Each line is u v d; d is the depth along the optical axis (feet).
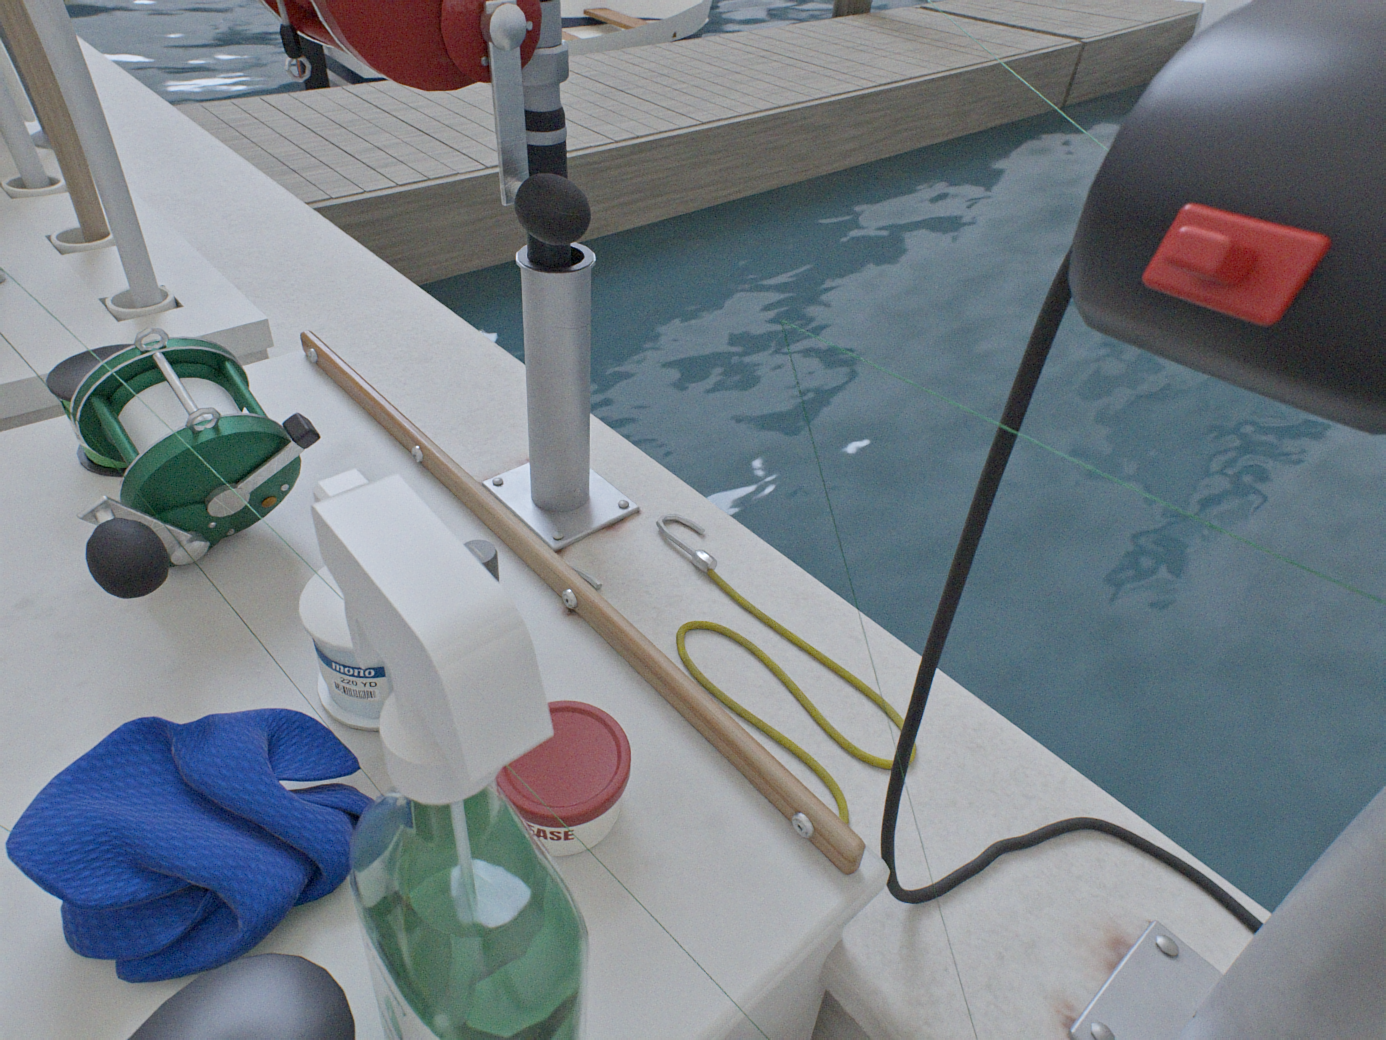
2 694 1.737
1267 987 1.351
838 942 1.660
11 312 2.798
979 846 1.821
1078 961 1.663
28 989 1.358
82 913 1.385
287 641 1.857
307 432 1.938
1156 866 1.815
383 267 3.787
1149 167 0.669
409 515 0.817
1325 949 1.257
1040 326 0.974
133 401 1.935
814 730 2.019
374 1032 1.306
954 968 1.636
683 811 1.590
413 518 0.815
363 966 1.371
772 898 1.477
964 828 1.850
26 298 2.872
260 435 1.901
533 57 1.845
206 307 2.890
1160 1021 1.586
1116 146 0.691
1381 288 0.594
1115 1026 1.571
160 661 1.806
